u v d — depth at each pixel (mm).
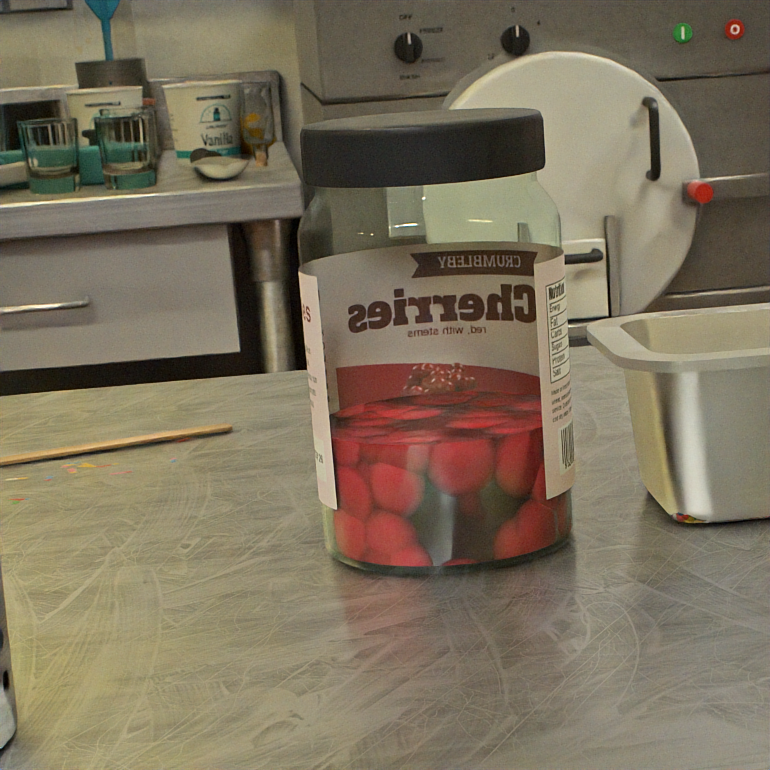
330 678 585
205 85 2469
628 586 655
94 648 627
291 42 2842
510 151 654
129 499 816
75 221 2185
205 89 2472
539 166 672
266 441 907
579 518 742
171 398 1022
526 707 551
